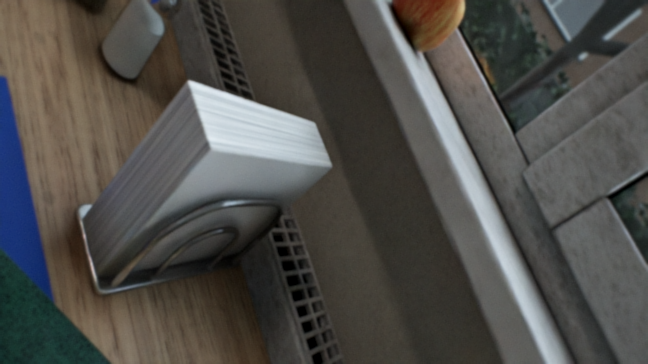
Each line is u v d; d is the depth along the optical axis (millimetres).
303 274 466
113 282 271
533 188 460
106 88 351
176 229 272
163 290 311
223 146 225
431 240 438
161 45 442
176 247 298
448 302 425
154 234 260
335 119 511
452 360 420
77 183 290
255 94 587
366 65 491
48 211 264
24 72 293
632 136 413
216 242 335
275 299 424
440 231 433
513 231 489
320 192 518
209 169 232
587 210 431
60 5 348
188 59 520
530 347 295
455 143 400
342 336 491
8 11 304
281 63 563
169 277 316
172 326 304
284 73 560
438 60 549
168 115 231
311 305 446
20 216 245
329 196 511
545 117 476
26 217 247
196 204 259
